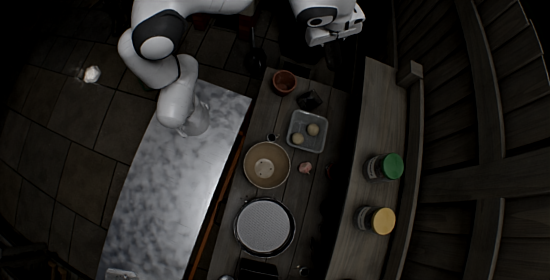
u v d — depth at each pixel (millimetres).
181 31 425
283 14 2316
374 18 1524
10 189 1481
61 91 1836
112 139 1800
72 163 1689
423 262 540
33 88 1794
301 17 562
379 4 1450
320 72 2177
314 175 1051
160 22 382
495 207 347
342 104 1156
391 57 1095
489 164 400
